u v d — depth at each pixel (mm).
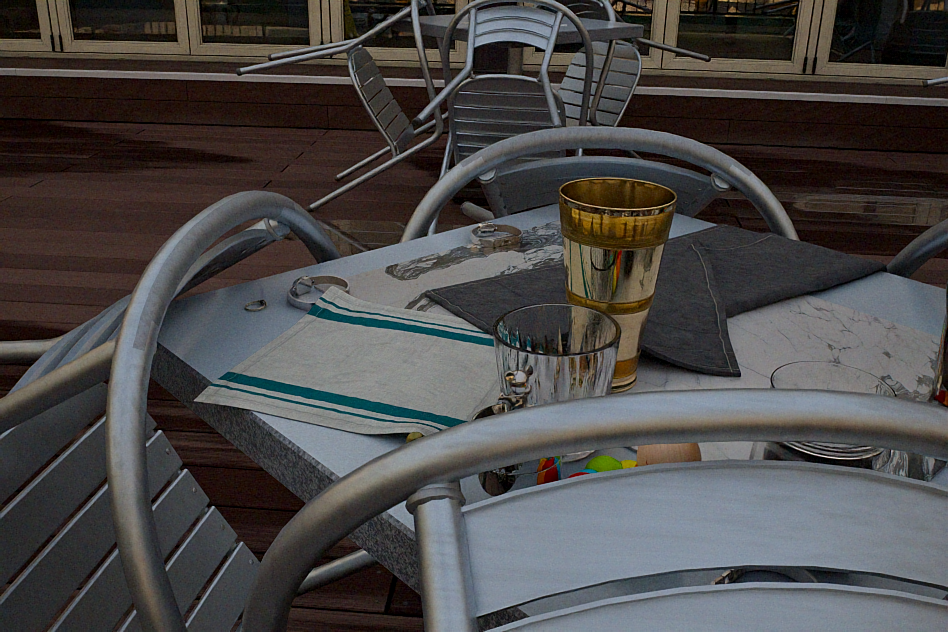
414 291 937
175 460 1160
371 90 3675
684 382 761
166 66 5379
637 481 477
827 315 899
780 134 4969
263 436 696
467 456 465
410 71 5336
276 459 689
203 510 1182
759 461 478
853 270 990
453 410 713
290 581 526
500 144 1168
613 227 670
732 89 4972
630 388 747
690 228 1158
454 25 3278
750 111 4936
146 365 662
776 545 462
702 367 773
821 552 462
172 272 716
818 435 464
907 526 479
